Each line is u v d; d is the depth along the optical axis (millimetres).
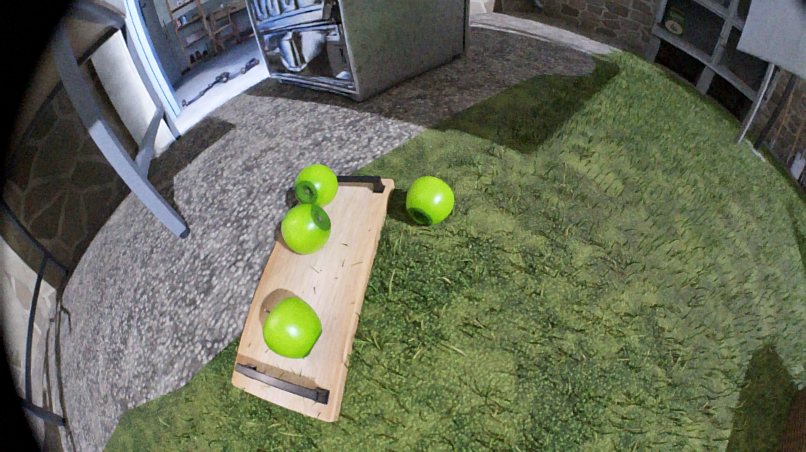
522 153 563
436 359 333
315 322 294
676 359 302
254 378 266
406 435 279
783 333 260
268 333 256
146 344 307
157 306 357
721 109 1187
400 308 373
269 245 438
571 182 513
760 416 183
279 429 270
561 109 700
